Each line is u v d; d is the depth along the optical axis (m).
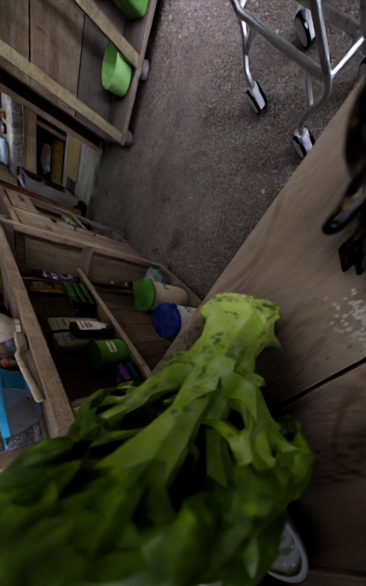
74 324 0.843
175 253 1.519
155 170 1.547
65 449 0.062
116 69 1.387
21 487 0.055
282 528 0.067
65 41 1.375
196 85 1.192
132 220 1.860
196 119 1.225
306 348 0.133
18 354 0.428
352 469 0.124
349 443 0.124
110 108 1.711
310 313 0.129
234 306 0.102
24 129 2.443
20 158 2.627
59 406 0.369
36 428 0.525
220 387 0.097
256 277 0.151
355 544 0.129
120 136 1.645
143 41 1.335
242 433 0.085
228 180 1.133
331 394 0.127
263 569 0.057
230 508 0.060
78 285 1.103
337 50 0.751
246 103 1.007
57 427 0.342
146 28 1.301
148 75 1.458
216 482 0.076
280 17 0.860
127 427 0.098
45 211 2.238
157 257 1.678
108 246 1.416
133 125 1.659
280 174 0.943
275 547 0.061
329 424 0.130
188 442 0.077
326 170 0.113
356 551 0.129
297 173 0.123
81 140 1.930
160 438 0.073
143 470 0.063
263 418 0.091
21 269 1.111
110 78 1.543
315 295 0.126
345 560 0.135
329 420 0.130
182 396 0.090
